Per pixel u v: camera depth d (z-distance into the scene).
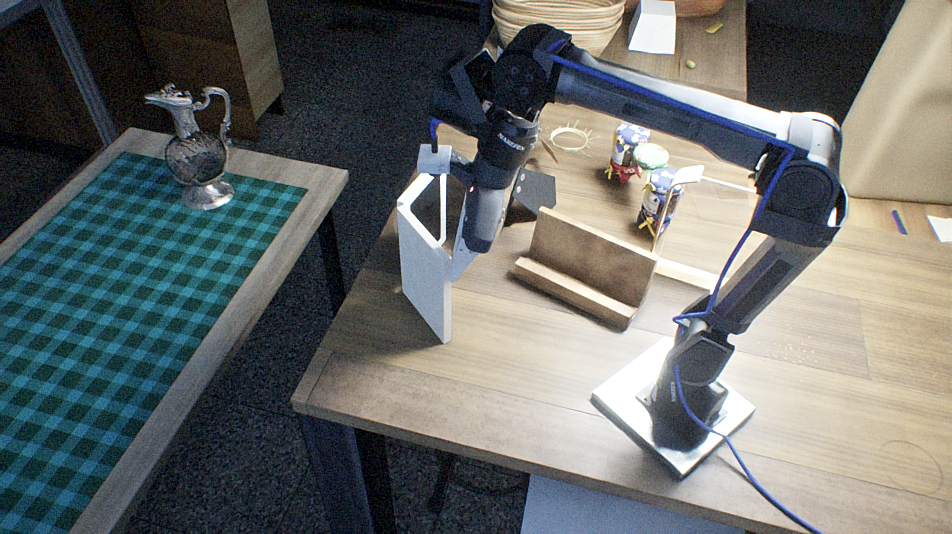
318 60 3.475
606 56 1.602
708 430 0.851
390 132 3.054
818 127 0.613
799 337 1.024
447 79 0.688
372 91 3.286
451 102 0.702
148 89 2.842
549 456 0.874
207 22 2.592
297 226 1.506
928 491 0.856
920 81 1.190
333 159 2.904
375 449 1.076
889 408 0.940
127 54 2.681
